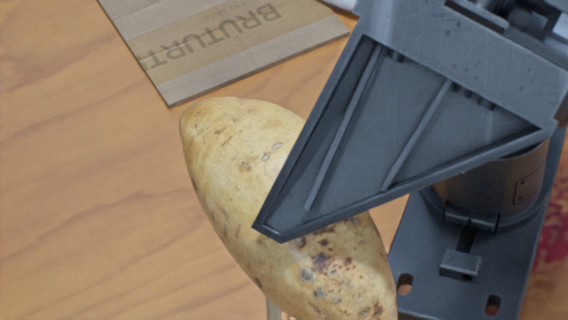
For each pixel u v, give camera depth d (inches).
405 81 14.53
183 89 28.81
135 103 28.84
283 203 14.89
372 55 14.32
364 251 15.14
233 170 15.57
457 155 14.53
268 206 14.74
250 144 15.64
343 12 30.60
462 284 24.28
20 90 29.38
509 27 14.71
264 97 28.73
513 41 14.72
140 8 30.88
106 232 26.25
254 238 15.33
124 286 25.25
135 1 31.08
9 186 27.30
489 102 14.11
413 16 13.58
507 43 13.46
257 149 15.56
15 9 31.46
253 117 16.00
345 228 15.16
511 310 23.78
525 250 24.75
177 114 28.52
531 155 23.78
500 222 24.93
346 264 14.99
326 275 14.97
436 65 13.60
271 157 15.46
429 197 25.49
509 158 23.58
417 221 25.43
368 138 14.66
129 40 30.09
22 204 26.92
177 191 26.92
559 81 13.42
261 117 15.98
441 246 24.95
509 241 24.93
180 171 27.31
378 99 14.60
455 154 14.53
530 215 25.06
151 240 26.04
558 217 25.81
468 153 14.49
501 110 14.40
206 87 28.81
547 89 13.45
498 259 24.64
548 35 15.20
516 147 13.66
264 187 15.28
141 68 29.64
